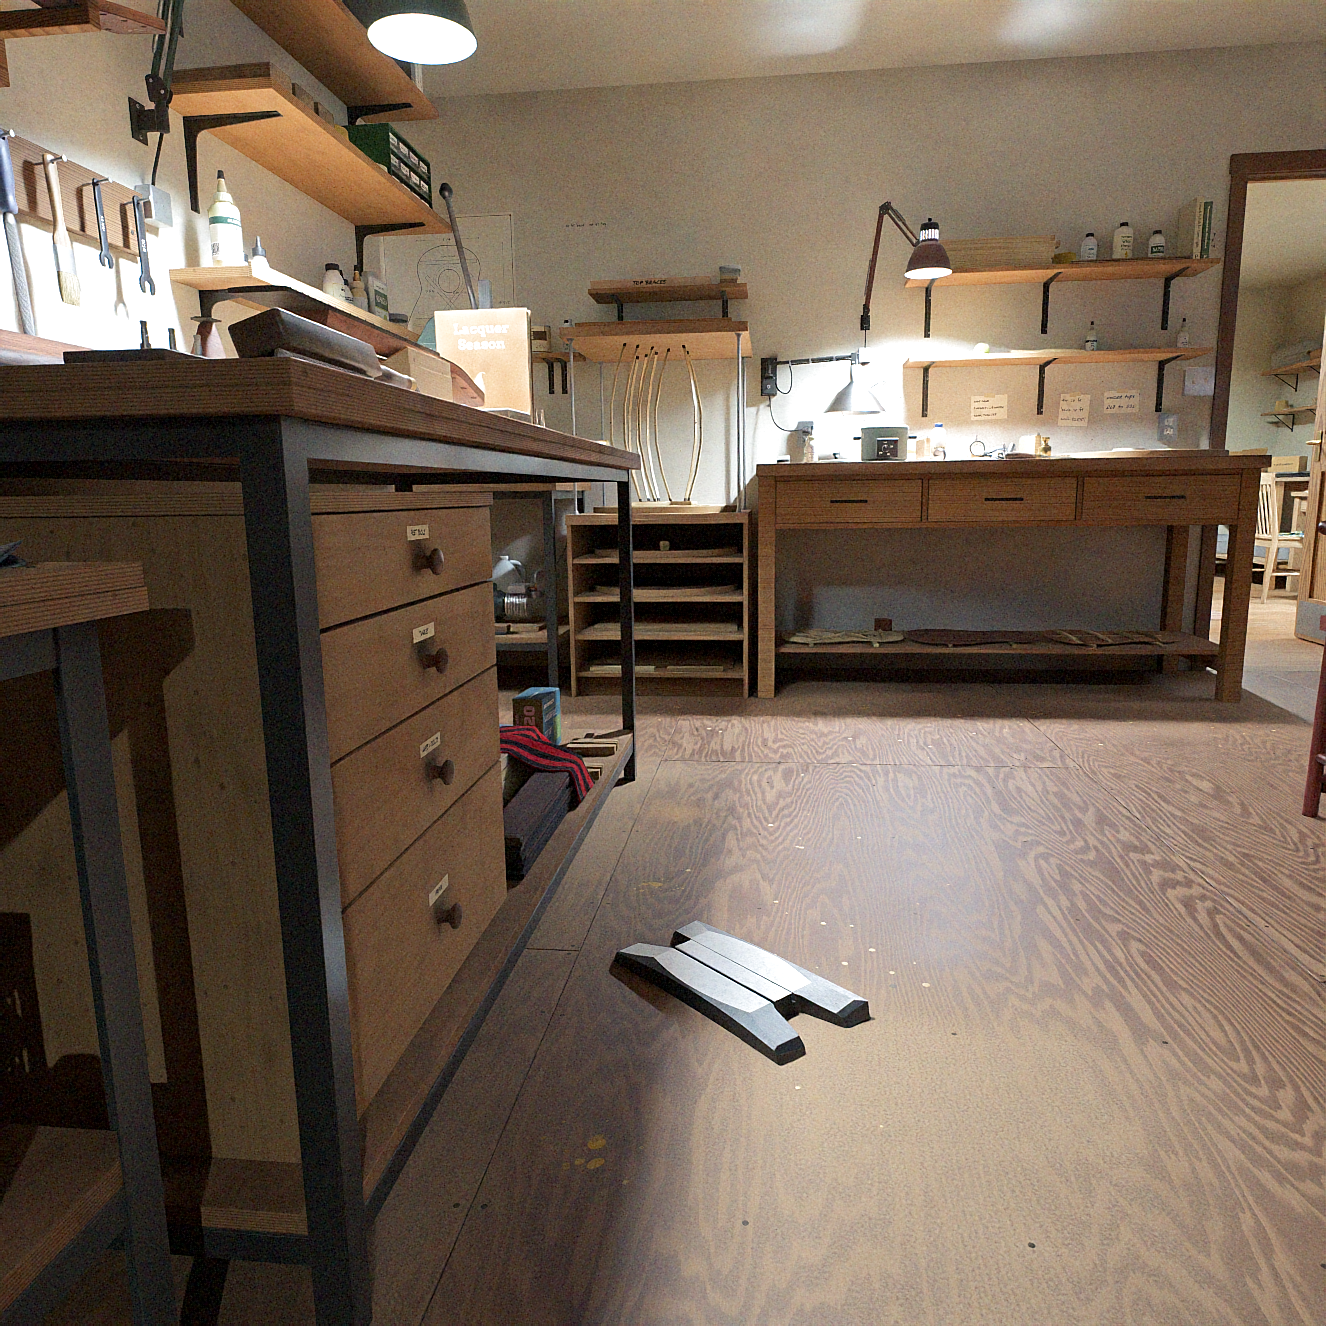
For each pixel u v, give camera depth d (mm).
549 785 1907
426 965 1164
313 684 804
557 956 1659
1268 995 1499
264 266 1706
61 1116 971
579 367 4237
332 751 913
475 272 4216
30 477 1323
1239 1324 912
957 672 4187
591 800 2062
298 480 777
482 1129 1208
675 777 2696
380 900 1027
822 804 2445
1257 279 7976
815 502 3576
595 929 1760
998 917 1786
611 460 2110
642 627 3814
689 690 3767
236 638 859
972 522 3524
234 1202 897
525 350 1642
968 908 1826
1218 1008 1464
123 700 882
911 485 3526
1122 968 1590
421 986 1148
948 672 4190
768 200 4029
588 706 3618
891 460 3617
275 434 751
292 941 827
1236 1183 1096
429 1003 1175
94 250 1502
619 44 3651
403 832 1089
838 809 2405
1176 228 3870
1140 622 4150
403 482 2633
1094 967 1594
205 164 1792
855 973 1586
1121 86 3805
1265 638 4997
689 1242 1021
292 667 783
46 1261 649
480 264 4208
